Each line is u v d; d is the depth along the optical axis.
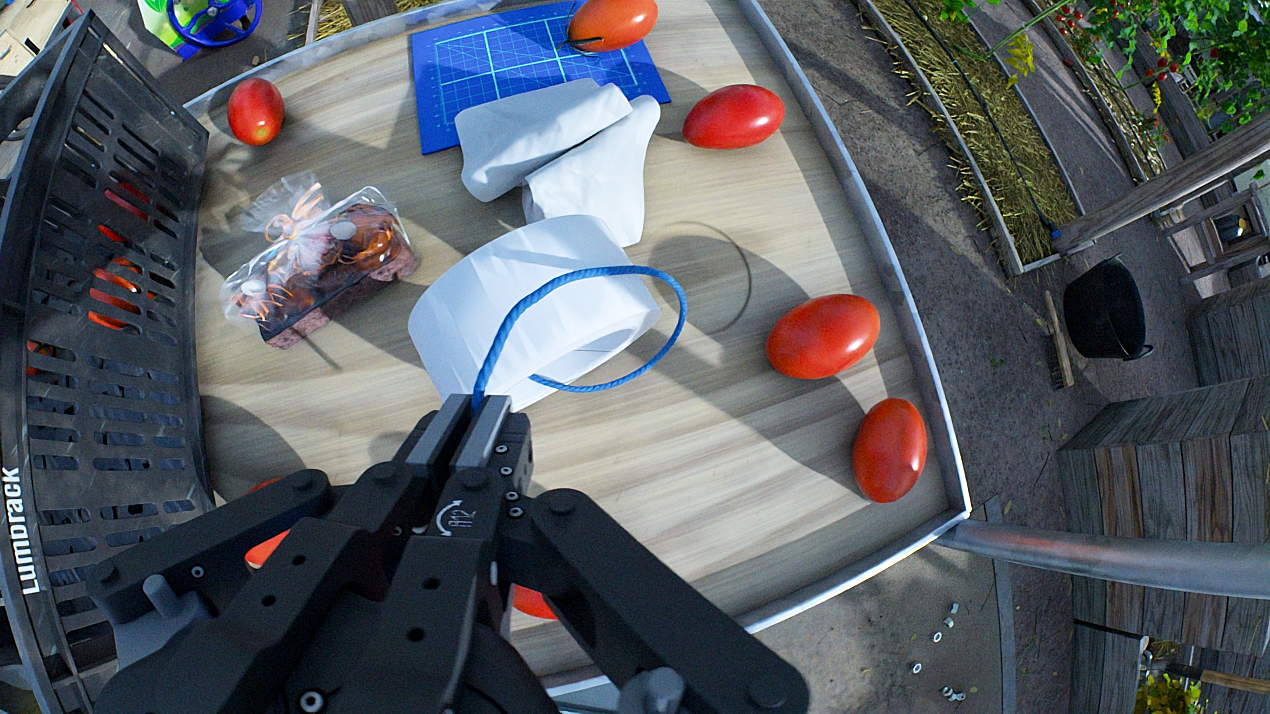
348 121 0.288
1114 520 0.732
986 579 0.857
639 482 0.254
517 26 0.315
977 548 0.220
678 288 0.213
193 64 0.978
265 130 0.254
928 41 1.162
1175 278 1.220
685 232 0.289
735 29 0.337
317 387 0.248
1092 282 0.925
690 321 0.277
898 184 1.061
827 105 1.093
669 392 0.267
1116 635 0.659
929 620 0.827
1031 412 0.963
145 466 0.209
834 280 0.292
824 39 1.160
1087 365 1.023
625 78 0.310
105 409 0.210
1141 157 1.292
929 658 0.805
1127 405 0.895
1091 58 0.667
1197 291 1.251
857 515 0.260
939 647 0.813
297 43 1.013
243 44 1.004
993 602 0.844
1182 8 0.347
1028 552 0.178
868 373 0.281
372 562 0.068
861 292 0.293
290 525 0.073
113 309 0.166
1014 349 0.996
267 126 0.252
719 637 0.054
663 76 0.317
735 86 0.275
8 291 0.089
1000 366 0.980
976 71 1.159
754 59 0.330
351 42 0.297
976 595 0.847
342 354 0.254
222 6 0.850
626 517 0.250
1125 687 0.570
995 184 1.048
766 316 0.282
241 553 0.064
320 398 0.247
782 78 0.328
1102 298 0.877
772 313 0.283
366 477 0.085
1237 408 0.437
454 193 0.282
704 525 0.252
